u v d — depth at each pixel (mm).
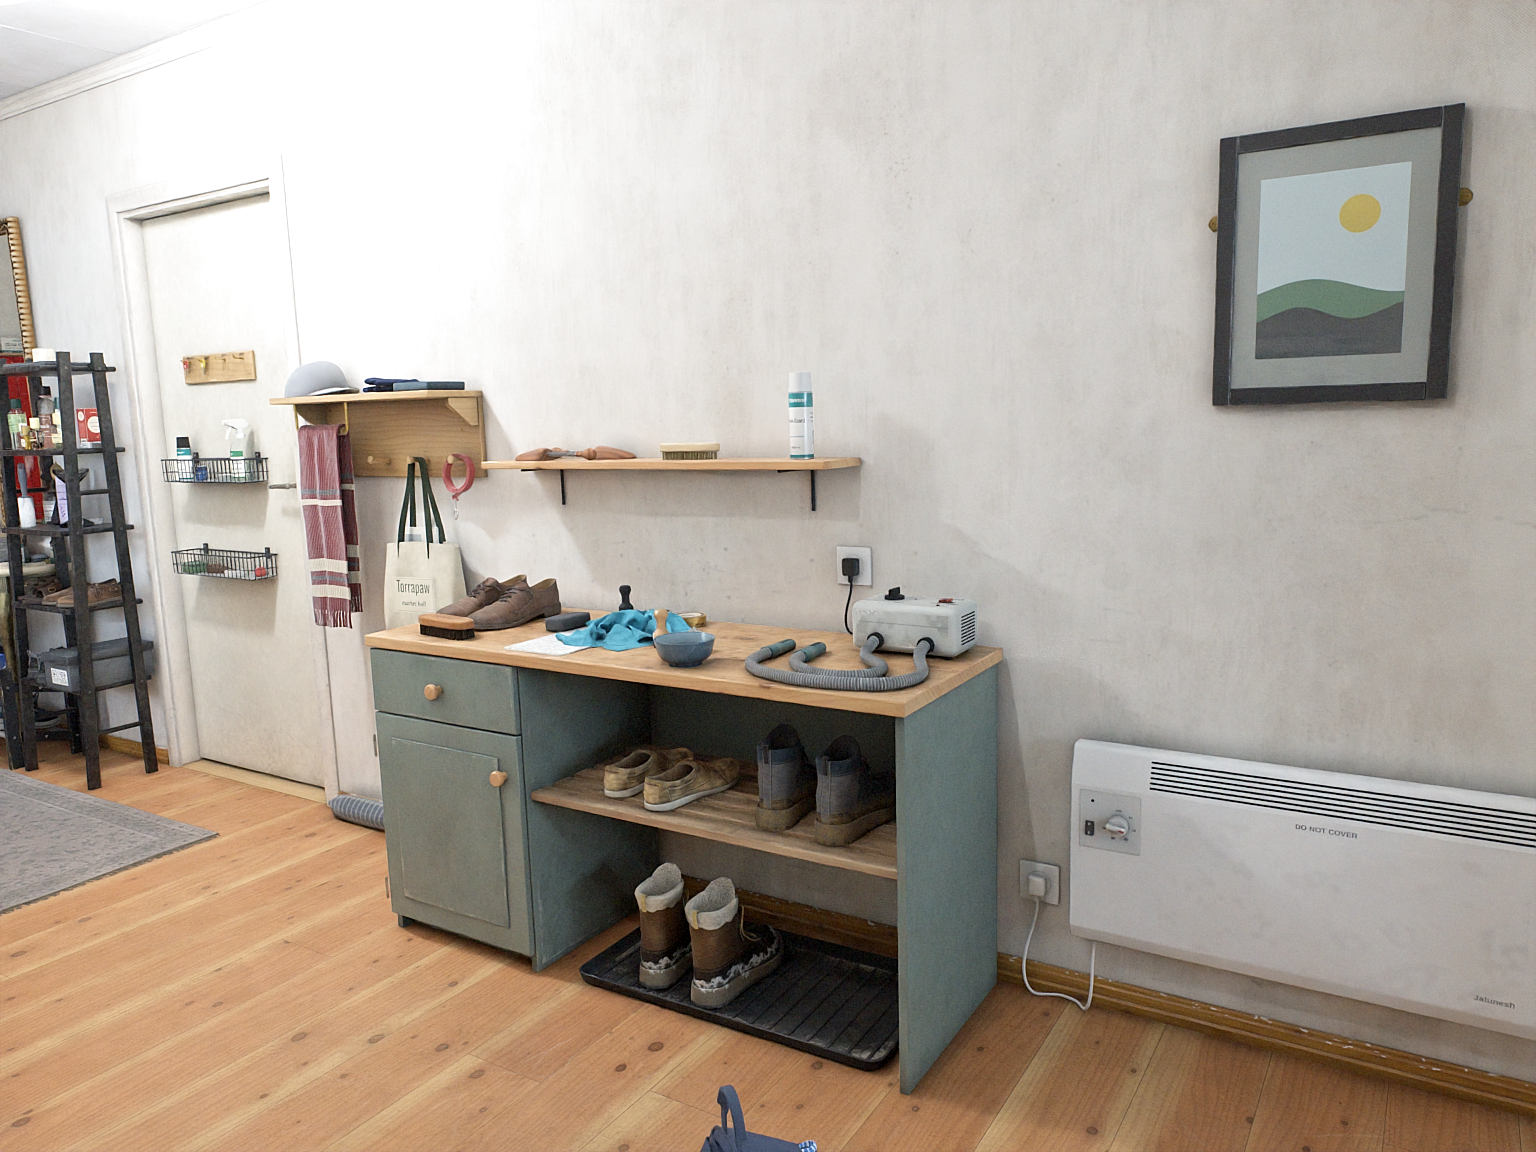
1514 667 1802
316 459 3143
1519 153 1704
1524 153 1701
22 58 3577
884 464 2357
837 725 2471
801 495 2478
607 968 2464
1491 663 1819
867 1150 1839
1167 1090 1975
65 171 3904
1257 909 1995
